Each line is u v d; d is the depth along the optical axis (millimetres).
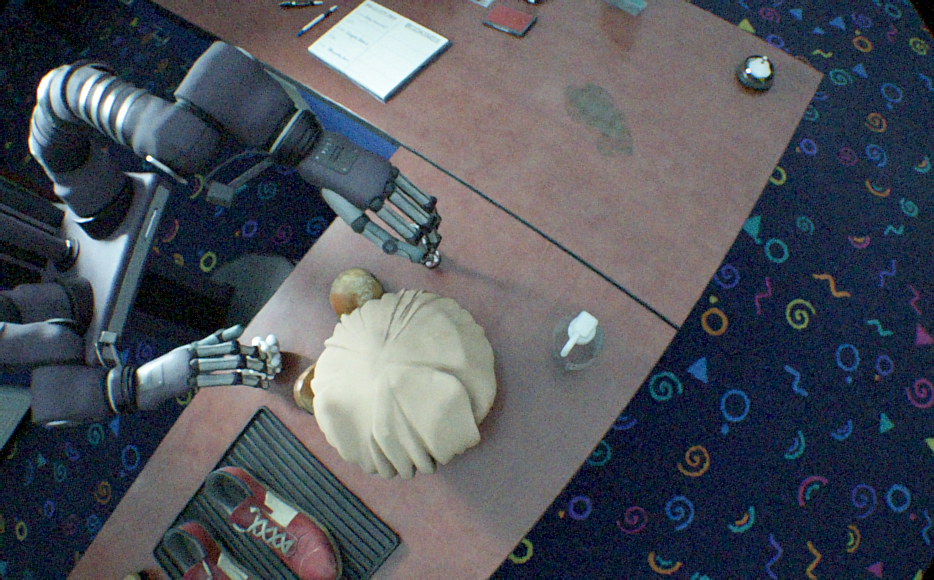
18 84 2876
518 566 1465
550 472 712
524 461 723
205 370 540
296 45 1069
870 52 1775
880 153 1635
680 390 1540
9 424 1812
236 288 1642
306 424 795
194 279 1441
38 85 2797
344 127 1189
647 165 828
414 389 581
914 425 1338
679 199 800
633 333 750
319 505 748
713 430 1482
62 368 468
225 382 543
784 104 819
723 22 897
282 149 418
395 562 707
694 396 1526
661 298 758
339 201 449
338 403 620
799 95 819
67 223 918
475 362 615
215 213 2072
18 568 1739
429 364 599
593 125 868
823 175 1655
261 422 805
